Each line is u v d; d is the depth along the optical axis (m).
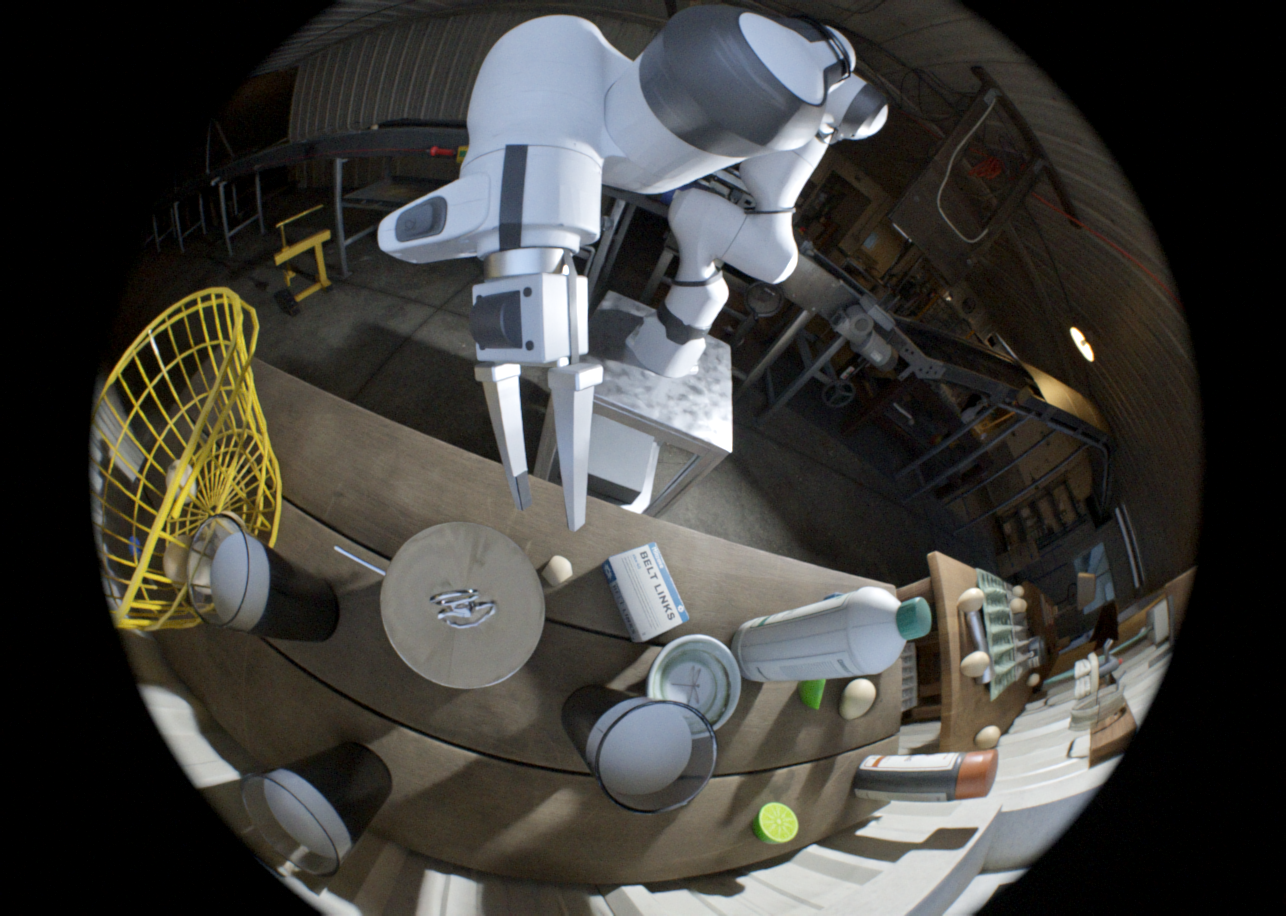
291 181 1.319
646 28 0.896
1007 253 1.586
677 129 0.110
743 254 0.494
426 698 0.179
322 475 0.222
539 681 0.225
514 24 0.758
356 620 0.183
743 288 1.756
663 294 2.290
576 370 0.176
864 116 0.207
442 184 1.223
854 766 0.254
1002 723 0.296
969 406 1.878
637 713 0.149
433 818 0.117
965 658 0.341
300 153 0.508
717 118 0.092
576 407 0.190
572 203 0.136
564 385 0.181
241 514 0.154
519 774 0.173
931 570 0.438
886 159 2.245
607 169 0.169
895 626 0.168
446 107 1.335
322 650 0.153
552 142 0.112
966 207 0.726
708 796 0.205
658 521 0.350
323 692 0.135
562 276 0.163
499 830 0.133
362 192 0.953
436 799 0.130
